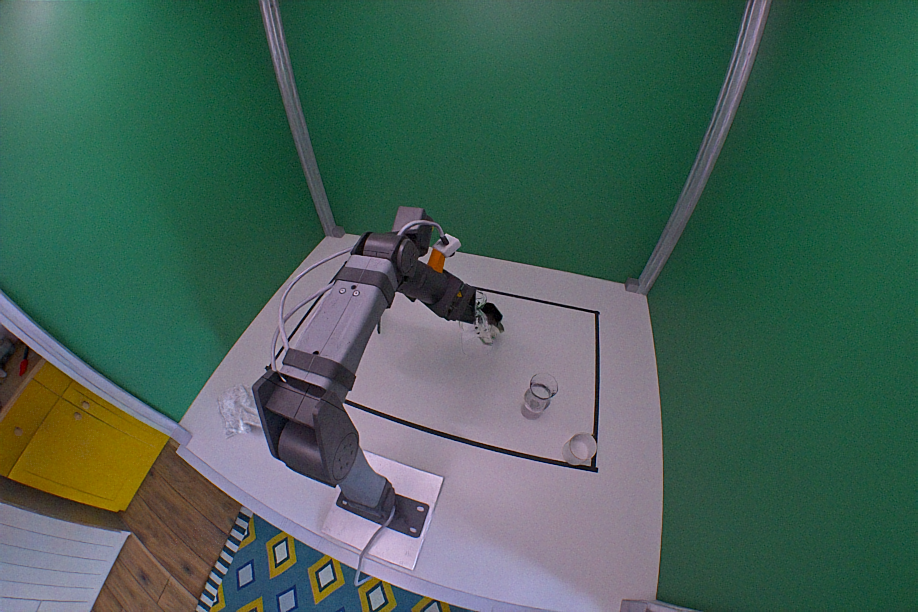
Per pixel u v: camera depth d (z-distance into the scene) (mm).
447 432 661
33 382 530
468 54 624
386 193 1007
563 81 611
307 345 281
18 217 227
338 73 729
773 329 350
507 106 696
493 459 614
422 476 578
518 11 522
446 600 411
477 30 576
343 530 490
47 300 298
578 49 547
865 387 169
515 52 593
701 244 627
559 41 547
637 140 650
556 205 860
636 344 809
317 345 281
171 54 417
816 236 277
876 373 158
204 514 970
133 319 493
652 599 367
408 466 593
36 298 276
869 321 180
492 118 730
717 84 481
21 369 505
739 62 405
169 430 565
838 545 127
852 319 205
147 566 720
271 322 886
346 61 698
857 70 165
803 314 291
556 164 771
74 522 543
